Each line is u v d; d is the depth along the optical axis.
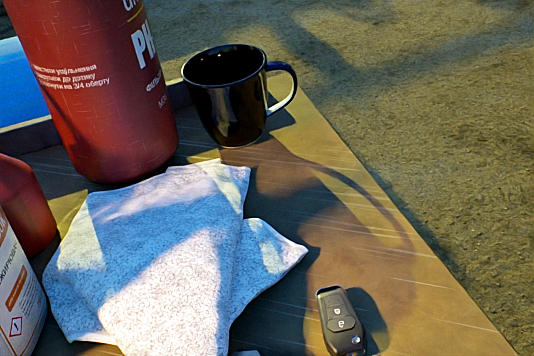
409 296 0.549
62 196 0.731
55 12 0.597
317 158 0.714
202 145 0.767
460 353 0.501
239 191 0.672
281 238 0.609
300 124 0.770
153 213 0.635
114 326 0.529
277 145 0.744
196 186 0.664
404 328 0.525
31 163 0.791
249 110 0.712
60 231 0.684
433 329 0.521
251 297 0.541
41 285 0.627
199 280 0.528
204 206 0.614
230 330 0.550
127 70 0.647
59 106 0.664
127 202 0.678
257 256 0.588
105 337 0.549
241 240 0.600
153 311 0.521
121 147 0.684
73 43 0.615
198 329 0.494
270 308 0.561
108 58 0.631
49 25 0.605
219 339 0.489
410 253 0.586
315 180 0.685
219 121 0.716
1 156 0.633
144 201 0.666
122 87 0.652
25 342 0.545
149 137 0.694
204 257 0.545
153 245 0.568
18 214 0.629
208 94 0.694
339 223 0.629
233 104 0.700
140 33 0.650
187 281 0.531
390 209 0.634
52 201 0.727
